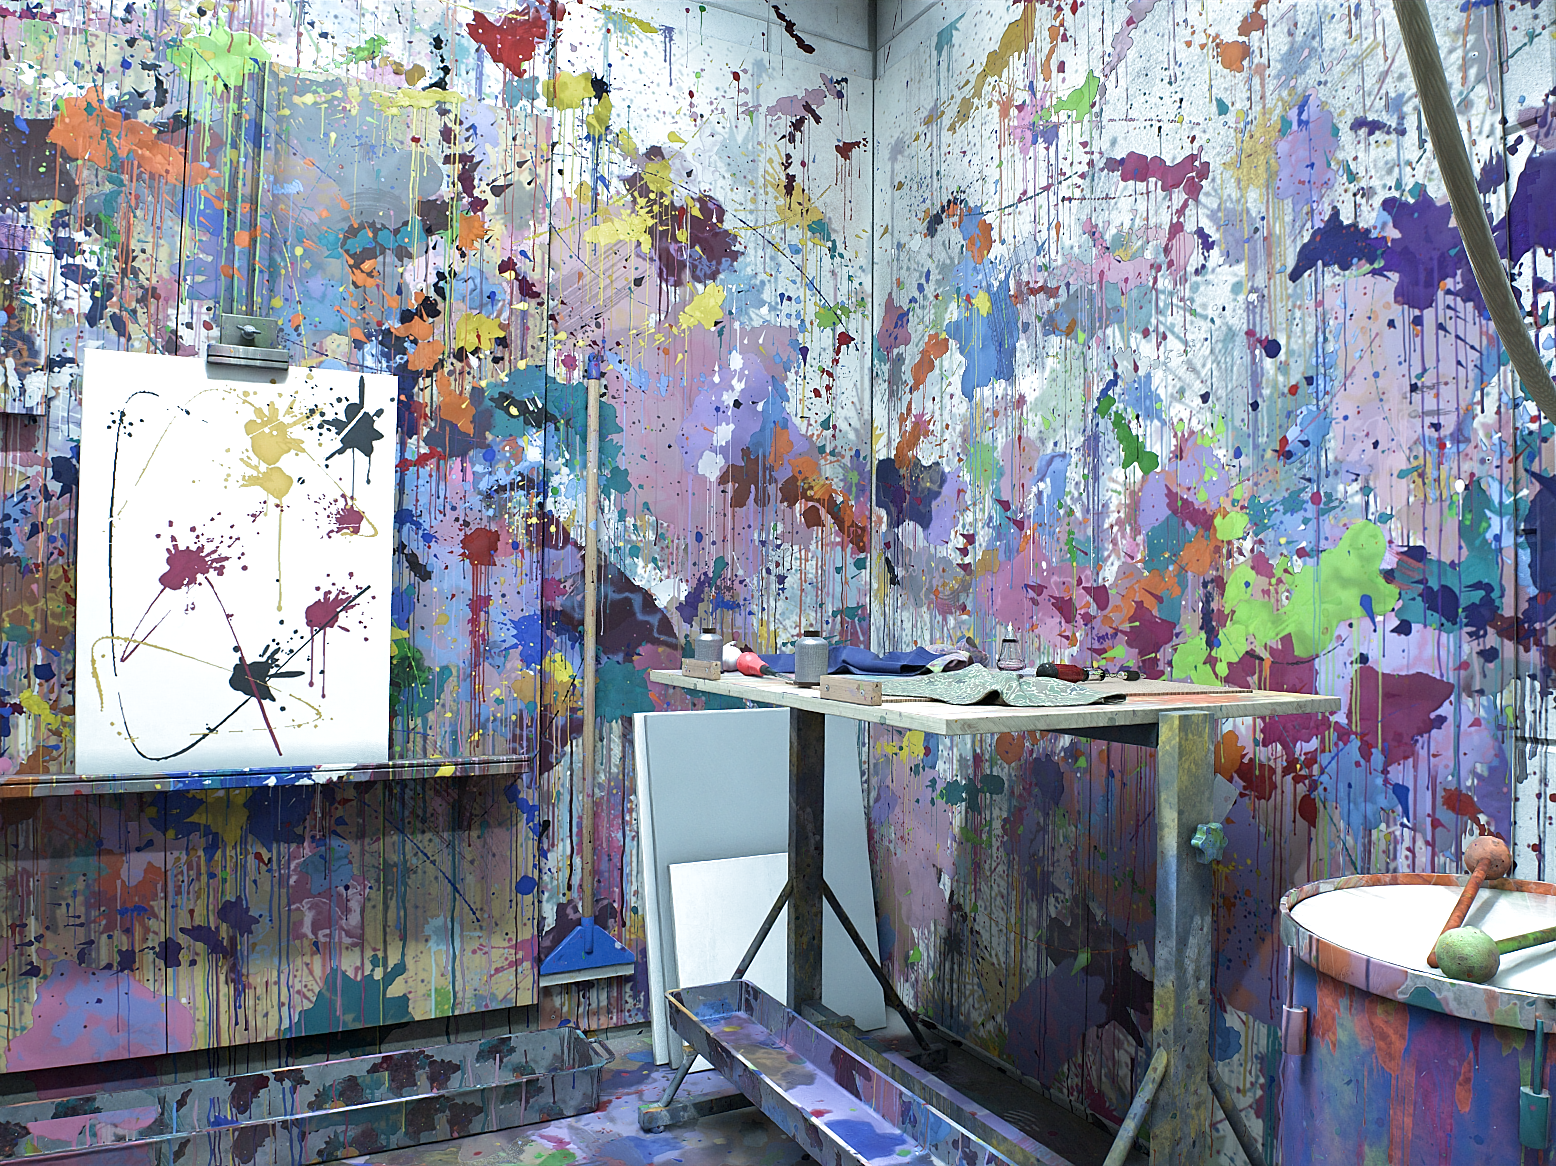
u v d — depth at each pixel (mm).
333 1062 1908
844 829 2417
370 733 1946
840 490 2541
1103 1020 1873
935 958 2315
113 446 1742
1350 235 1484
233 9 1954
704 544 2380
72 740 1789
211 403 1808
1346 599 1485
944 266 2338
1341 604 1492
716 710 2369
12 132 1754
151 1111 1767
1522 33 1275
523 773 2147
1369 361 1458
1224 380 1677
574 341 2252
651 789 2242
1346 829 1475
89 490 1728
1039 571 2053
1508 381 1291
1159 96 1799
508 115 2150
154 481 1772
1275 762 1581
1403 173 1413
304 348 1971
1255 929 1602
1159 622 1788
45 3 1811
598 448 2273
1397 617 1417
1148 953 1788
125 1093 1752
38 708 1767
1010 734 2117
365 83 2023
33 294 1750
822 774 2020
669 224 2353
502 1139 1825
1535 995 779
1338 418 1500
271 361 1840
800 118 2507
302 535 1882
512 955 2130
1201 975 1224
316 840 1968
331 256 1994
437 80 2127
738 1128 1884
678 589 2351
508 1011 2172
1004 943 2116
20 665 1756
